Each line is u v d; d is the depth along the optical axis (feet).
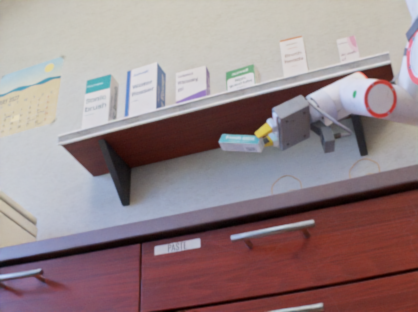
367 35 5.979
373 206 3.311
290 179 5.503
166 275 3.566
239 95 5.298
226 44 6.596
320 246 3.311
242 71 5.681
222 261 3.481
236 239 3.359
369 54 5.858
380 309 3.019
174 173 5.999
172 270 3.568
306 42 6.213
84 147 5.895
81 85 7.108
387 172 3.320
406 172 3.278
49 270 3.886
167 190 5.930
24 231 5.796
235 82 5.651
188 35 6.874
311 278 3.239
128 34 7.252
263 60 6.299
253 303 3.288
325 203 3.411
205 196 5.740
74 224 6.136
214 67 6.493
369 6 6.152
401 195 3.280
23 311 3.801
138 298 3.558
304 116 4.556
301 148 5.620
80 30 7.628
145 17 7.295
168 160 6.104
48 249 3.905
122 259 3.729
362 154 5.323
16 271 3.980
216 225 3.603
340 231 3.311
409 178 3.254
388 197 3.303
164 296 3.502
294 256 3.338
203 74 5.875
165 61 6.800
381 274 3.111
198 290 3.445
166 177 6.010
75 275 3.795
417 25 3.370
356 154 5.382
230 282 3.399
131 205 5.996
